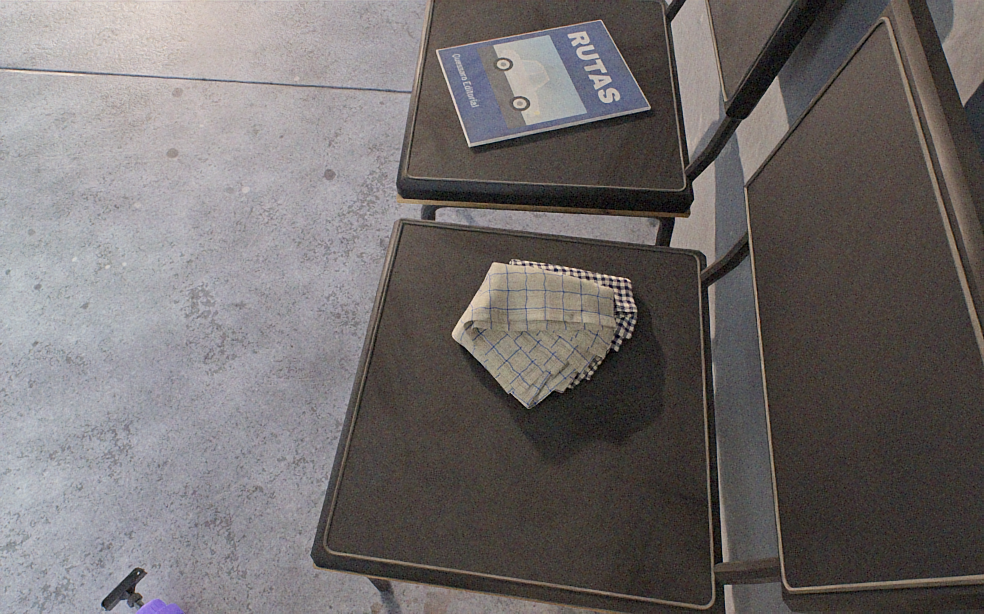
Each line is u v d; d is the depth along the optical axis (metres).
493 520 0.577
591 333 0.645
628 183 0.776
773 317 0.505
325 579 0.990
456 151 0.802
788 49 0.575
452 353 0.661
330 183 1.392
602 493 0.589
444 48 0.895
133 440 1.102
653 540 0.568
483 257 0.721
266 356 1.183
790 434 0.452
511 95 0.847
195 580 0.990
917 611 0.325
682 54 1.201
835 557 0.381
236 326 1.214
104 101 1.520
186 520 1.035
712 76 1.002
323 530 0.572
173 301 1.242
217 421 1.119
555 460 0.604
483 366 0.653
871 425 0.369
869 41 0.439
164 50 1.612
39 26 1.659
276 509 1.044
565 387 0.628
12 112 1.501
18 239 1.316
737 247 0.643
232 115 1.497
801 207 0.492
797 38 0.564
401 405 0.632
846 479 0.383
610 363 0.655
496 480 0.595
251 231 1.327
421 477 0.596
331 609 0.969
